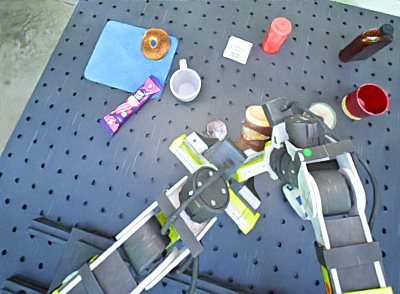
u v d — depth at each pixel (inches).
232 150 18.49
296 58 39.28
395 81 38.09
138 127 35.84
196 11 41.97
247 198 20.99
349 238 15.55
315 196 16.06
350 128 35.84
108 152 34.74
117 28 40.75
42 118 36.23
